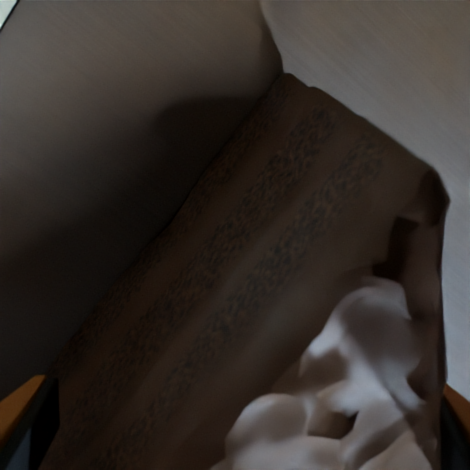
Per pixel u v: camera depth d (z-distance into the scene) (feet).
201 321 0.377
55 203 0.486
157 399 0.373
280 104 0.454
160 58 0.465
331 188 0.350
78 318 0.521
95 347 0.474
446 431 0.369
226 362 0.335
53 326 0.520
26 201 0.481
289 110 0.434
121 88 0.467
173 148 0.490
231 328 0.353
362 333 0.310
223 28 0.467
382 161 0.327
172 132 0.485
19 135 0.464
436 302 0.314
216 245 0.416
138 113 0.476
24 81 0.453
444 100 0.519
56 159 0.475
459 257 0.573
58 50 0.450
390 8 0.486
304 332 0.311
